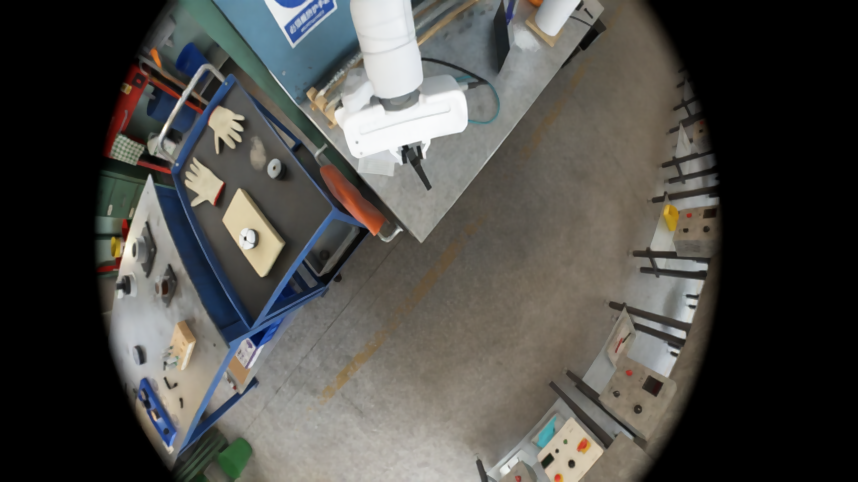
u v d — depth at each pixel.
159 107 0.843
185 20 0.777
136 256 0.364
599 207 1.273
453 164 0.421
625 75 1.307
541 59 0.428
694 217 0.662
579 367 1.244
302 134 1.283
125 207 0.835
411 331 1.255
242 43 0.238
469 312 1.257
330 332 1.254
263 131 0.506
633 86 1.305
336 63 0.420
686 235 0.689
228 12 0.165
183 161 0.503
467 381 1.246
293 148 1.052
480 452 1.230
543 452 0.828
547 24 0.391
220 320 0.469
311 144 1.281
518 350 1.251
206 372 0.408
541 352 1.249
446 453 1.231
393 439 1.235
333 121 0.401
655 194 1.278
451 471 1.226
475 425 1.237
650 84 1.310
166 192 0.493
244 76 1.299
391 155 0.420
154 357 0.407
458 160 0.421
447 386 1.246
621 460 0.459
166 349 0.348
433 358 1.251
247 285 0.496
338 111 0.254
